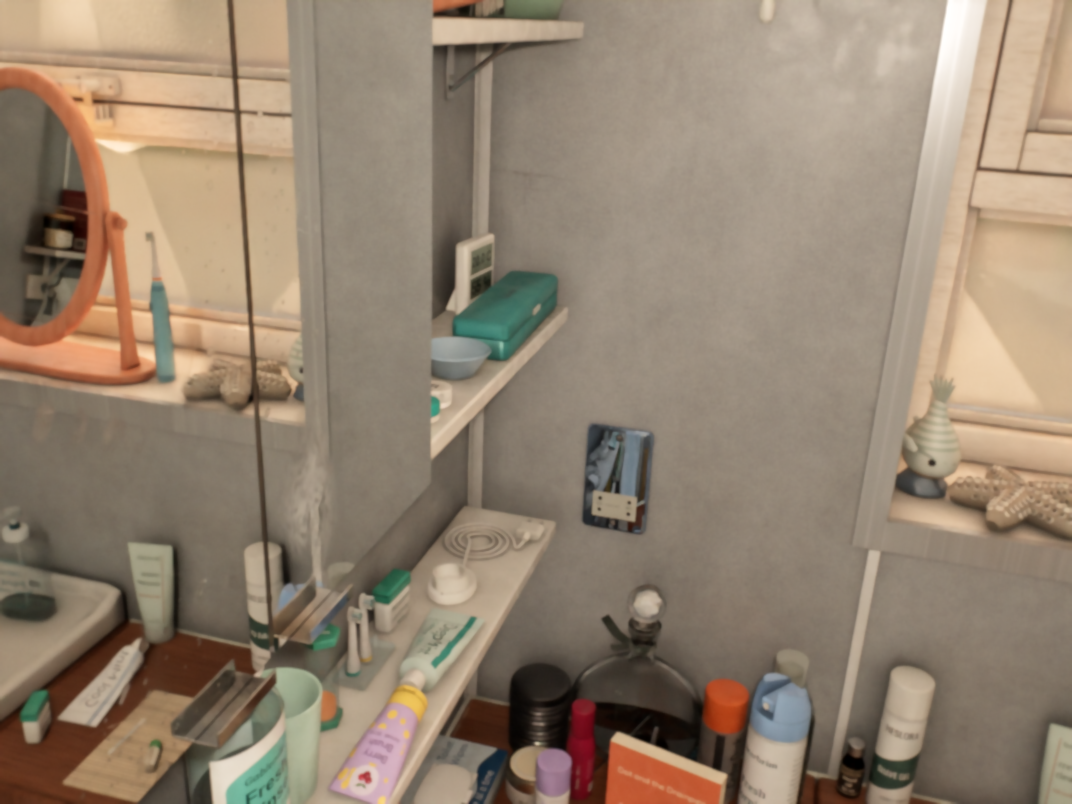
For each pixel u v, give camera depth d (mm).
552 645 1410
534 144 1175
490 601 1120
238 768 689
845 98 1064
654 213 1163
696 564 1303
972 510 1249
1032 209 1258
